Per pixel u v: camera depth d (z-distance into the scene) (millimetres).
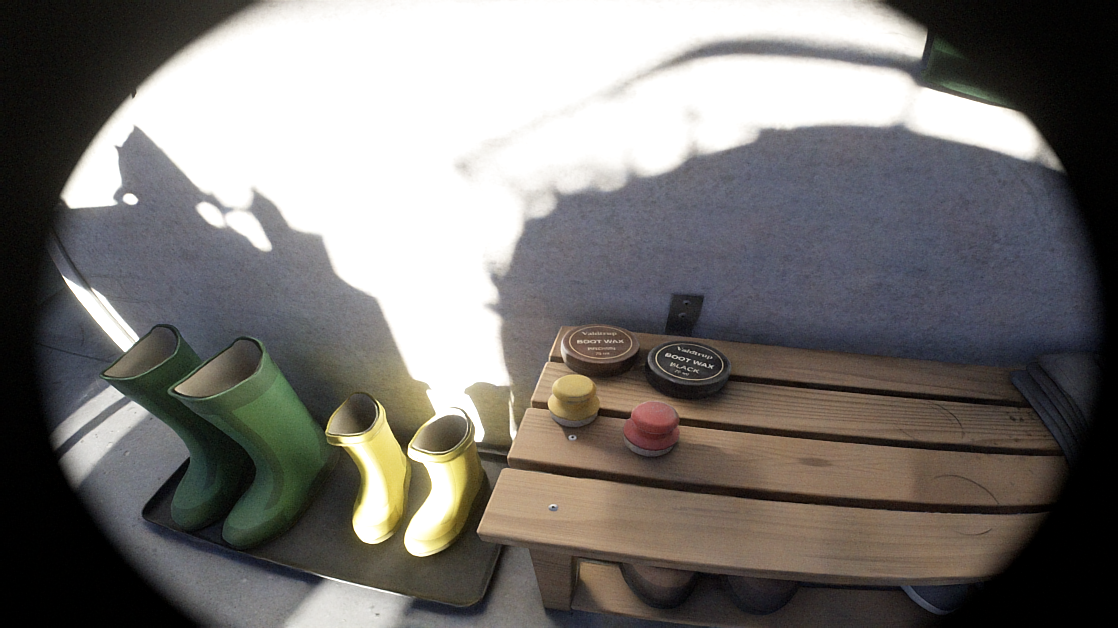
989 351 500
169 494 762
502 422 810
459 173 446
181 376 651
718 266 481
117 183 520
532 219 474
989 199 366
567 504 345
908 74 305
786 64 321
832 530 321
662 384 439
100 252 638
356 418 716
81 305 1369
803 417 423
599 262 503
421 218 496
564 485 360
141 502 747
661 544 316
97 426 904
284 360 778
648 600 491
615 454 387
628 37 327
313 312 658
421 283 574
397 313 627
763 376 474
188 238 580
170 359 625
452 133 414
